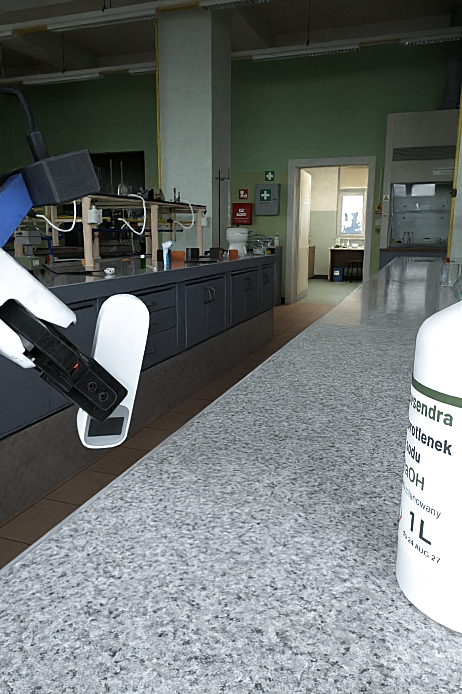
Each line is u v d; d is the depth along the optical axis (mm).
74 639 304
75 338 2444
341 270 12127
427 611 317
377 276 2807
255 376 859
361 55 7384
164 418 3247
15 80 7739
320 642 303
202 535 409
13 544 1936
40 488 2291
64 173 317
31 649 297
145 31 7580
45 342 327
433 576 311
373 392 775
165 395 3371
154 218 4346
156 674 280
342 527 420
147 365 3117
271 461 541
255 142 8111
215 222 5885
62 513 2150
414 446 317
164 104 5710
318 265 12920
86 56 8443
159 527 420
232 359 4538
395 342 1127
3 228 348
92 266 3532
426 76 7166
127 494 472
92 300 2548
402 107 7338
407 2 6595
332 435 611
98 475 2486
